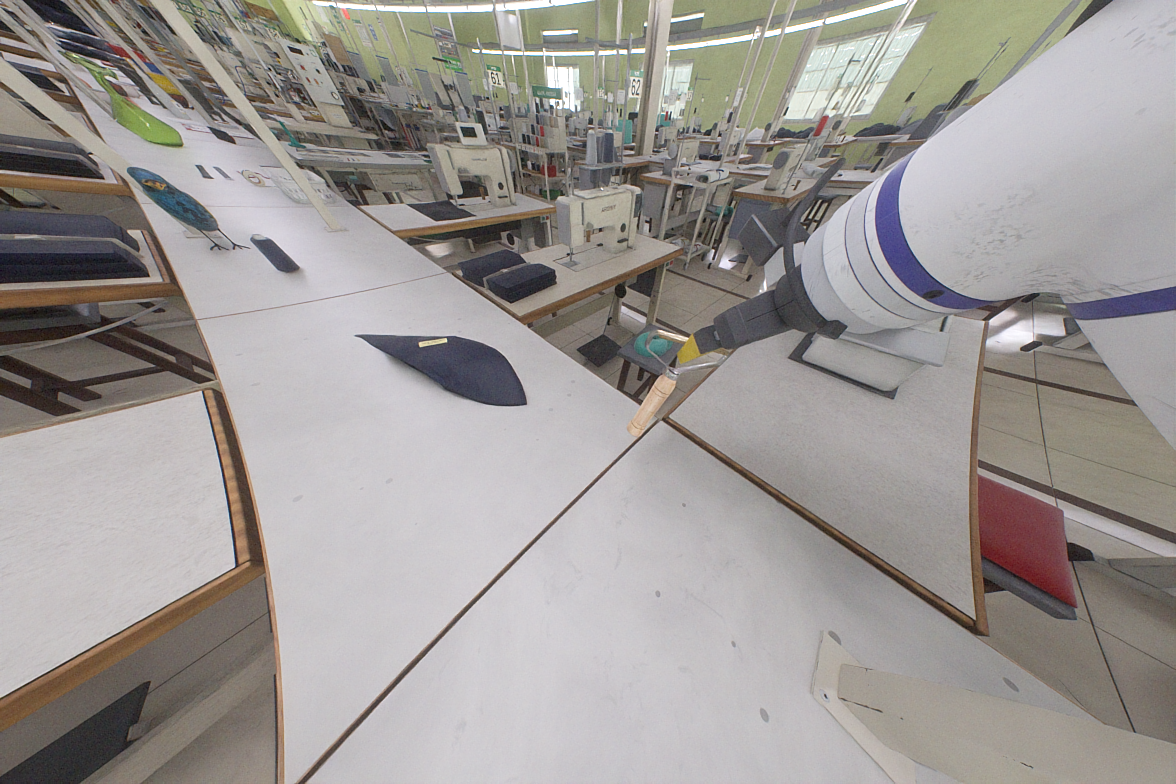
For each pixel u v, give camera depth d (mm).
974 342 950
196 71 5826
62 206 1946
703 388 763
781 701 372
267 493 531
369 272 1178
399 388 721
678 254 1581
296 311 944
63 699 935
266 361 772
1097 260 128
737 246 3895
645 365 1297
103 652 414
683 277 3112
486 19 12373
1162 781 213
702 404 719
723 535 495
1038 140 124
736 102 4339
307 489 535
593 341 2012
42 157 1497
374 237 1454
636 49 7874
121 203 2012
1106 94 116
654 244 1614
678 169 2674
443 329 918
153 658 966
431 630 401
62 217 1095
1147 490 1480
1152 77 111
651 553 470
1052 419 1751
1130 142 114
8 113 1803
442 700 361
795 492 559
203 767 836
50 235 1036
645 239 1672
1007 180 129
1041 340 2298
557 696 362
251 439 608
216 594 454
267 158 2322
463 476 556
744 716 361
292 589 436
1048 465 1538
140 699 867
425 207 1856
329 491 532
